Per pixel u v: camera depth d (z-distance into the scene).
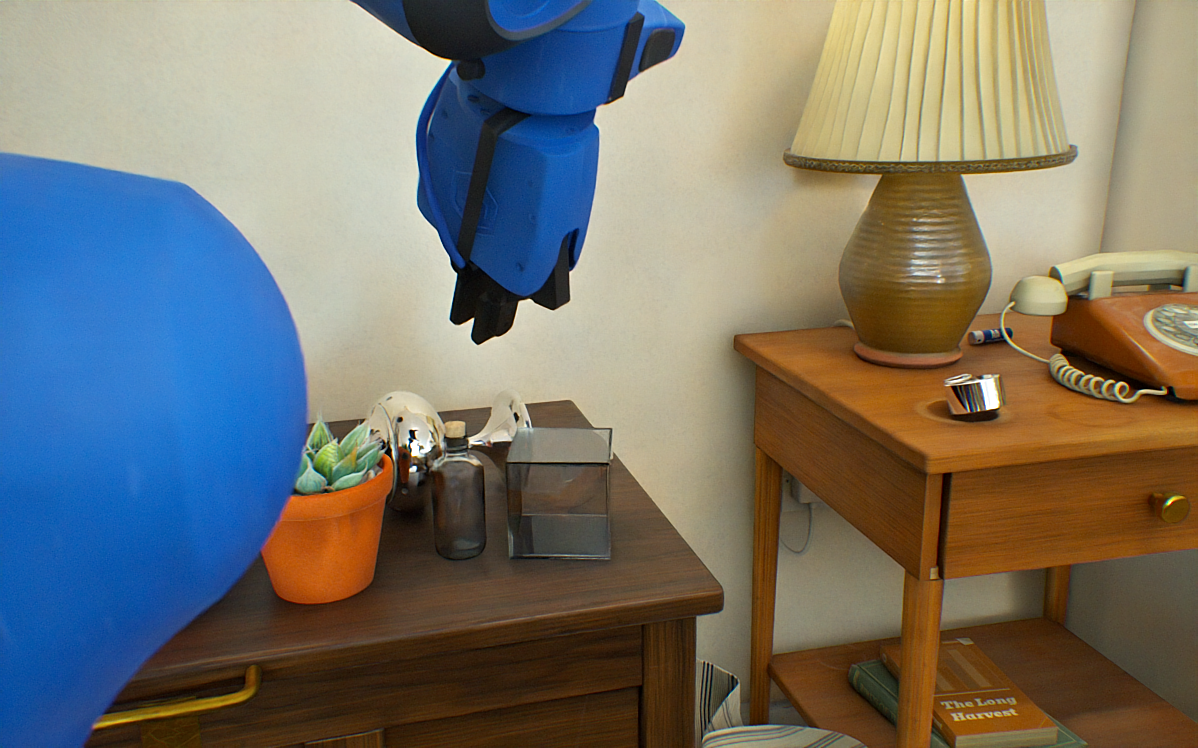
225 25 1.069
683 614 0.749
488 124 0.550
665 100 1.199
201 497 0.207
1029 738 1.146
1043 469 0.945
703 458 1.332
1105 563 1.433
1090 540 0.978
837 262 1.306
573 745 0.792
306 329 1.166
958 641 1.309
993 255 1.358
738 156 1.238
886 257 1.084
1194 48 1.235
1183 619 1.317
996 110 0.988
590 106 0.543
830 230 1.292
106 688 0.231
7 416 0.189
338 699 0.727
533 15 0.435
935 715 1.173
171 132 1.082
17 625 0.202
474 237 0.611
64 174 0.218
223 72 1.079
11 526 0.193
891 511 0.989
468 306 0.686
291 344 0.236
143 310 0.201
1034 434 0.927
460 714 0.754
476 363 1.225
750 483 1.358
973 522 0.941
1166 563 1.333
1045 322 1.303
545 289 0.628
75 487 0.195
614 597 0.739
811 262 1.297
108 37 1.047
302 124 1.110
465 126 0.580
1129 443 0.932
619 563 0.788
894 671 1.266
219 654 0.678
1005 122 0.987
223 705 0.643
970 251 1.080
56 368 0.193
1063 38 1.302
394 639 0.698
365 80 1.114
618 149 1.200
